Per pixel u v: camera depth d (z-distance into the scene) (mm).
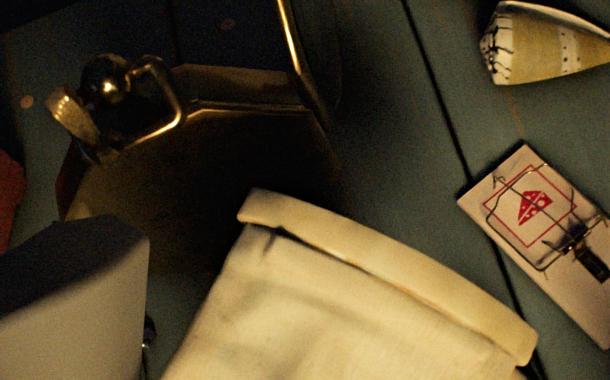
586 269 391
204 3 538
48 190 510
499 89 453
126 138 337
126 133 350
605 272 389
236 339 262
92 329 232
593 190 415
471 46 469
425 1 490
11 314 202
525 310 400
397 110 465
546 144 432
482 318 265
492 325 266
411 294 261
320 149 395
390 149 456
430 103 461
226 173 385
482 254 417
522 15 426
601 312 384
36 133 532
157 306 456
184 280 458
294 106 372
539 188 417
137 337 273
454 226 427
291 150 387
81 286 221
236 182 394
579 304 388
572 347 386
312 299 258
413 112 462
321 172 412
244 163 383
